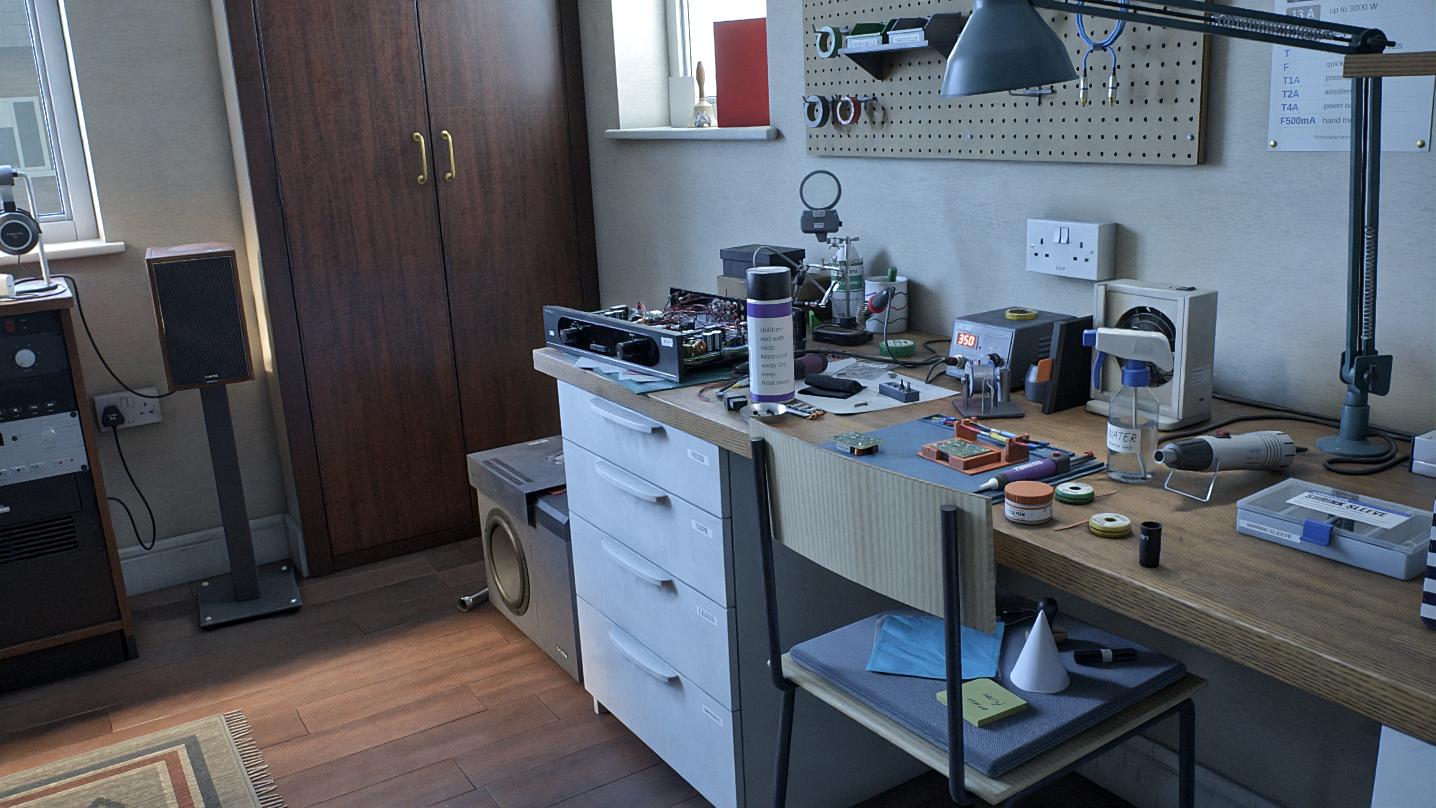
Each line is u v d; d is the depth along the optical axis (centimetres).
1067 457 130.2
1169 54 158.0
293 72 274.5
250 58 268.7
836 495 128.8
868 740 192.6
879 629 155.3
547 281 321.8
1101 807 189.6
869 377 181.4
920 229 211.2
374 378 300.3
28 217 236.5
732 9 282.0
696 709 185.2
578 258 325.6
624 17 297.2
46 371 235.9
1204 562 106.3
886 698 138.0
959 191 200.8
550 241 319.9
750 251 230.2
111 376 284.6
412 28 287.8
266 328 291.9
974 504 112.6
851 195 226.4
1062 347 153.2
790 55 234.8
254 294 298.1
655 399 176.4
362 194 289.2
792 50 233.9
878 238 221.8
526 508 239.6
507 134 306.9
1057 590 198.1
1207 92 156.1
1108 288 153.7
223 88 284.6
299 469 294.1
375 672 248.9
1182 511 119.1
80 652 253.4
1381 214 139.4
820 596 180.1
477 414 318.1
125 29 271.2
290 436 291.3
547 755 213.7
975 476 132.1
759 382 167.6
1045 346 169.9
